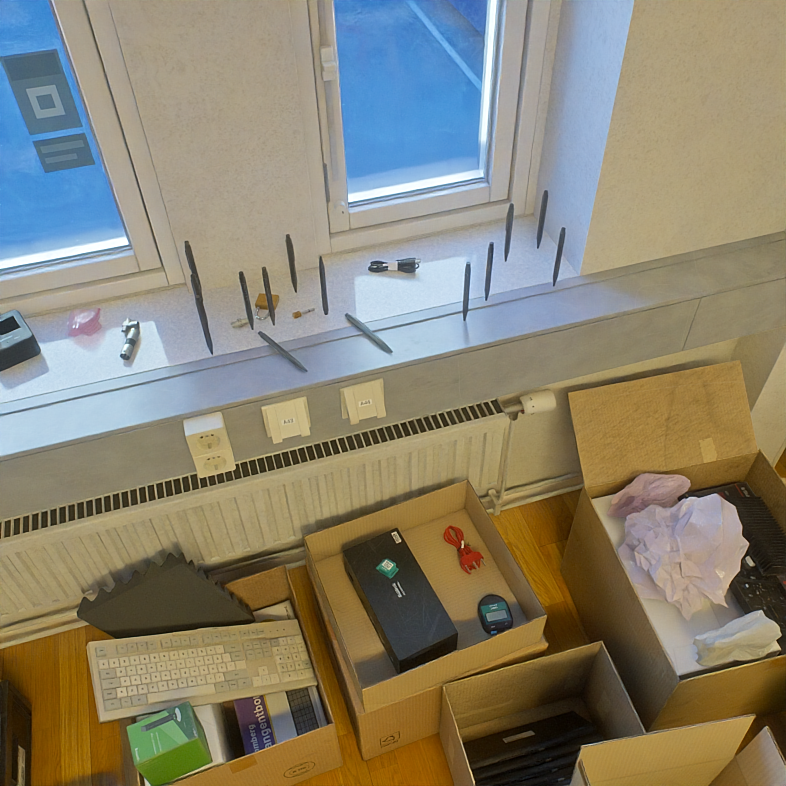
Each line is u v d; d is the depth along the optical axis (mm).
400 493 1700
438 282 1521
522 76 1439
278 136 1336
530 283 1512
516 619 1562
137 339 1419
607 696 1550
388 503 1713
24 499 1337
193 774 1408
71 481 1340
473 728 1671
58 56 1203
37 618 1802
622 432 1685
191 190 1360
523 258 1566
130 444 1318
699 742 1187
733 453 1714
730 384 1721
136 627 1549
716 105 1327
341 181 1485
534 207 1653
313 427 1427
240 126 1303
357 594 1600
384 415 1399
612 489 1696
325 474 1579
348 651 1524
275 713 1588
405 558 1570
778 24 1248
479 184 1599
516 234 1620
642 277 1517
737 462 1735
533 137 1529
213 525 1582
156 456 1358
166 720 1337
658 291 1488
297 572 1940
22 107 1240
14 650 1818
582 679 1646
